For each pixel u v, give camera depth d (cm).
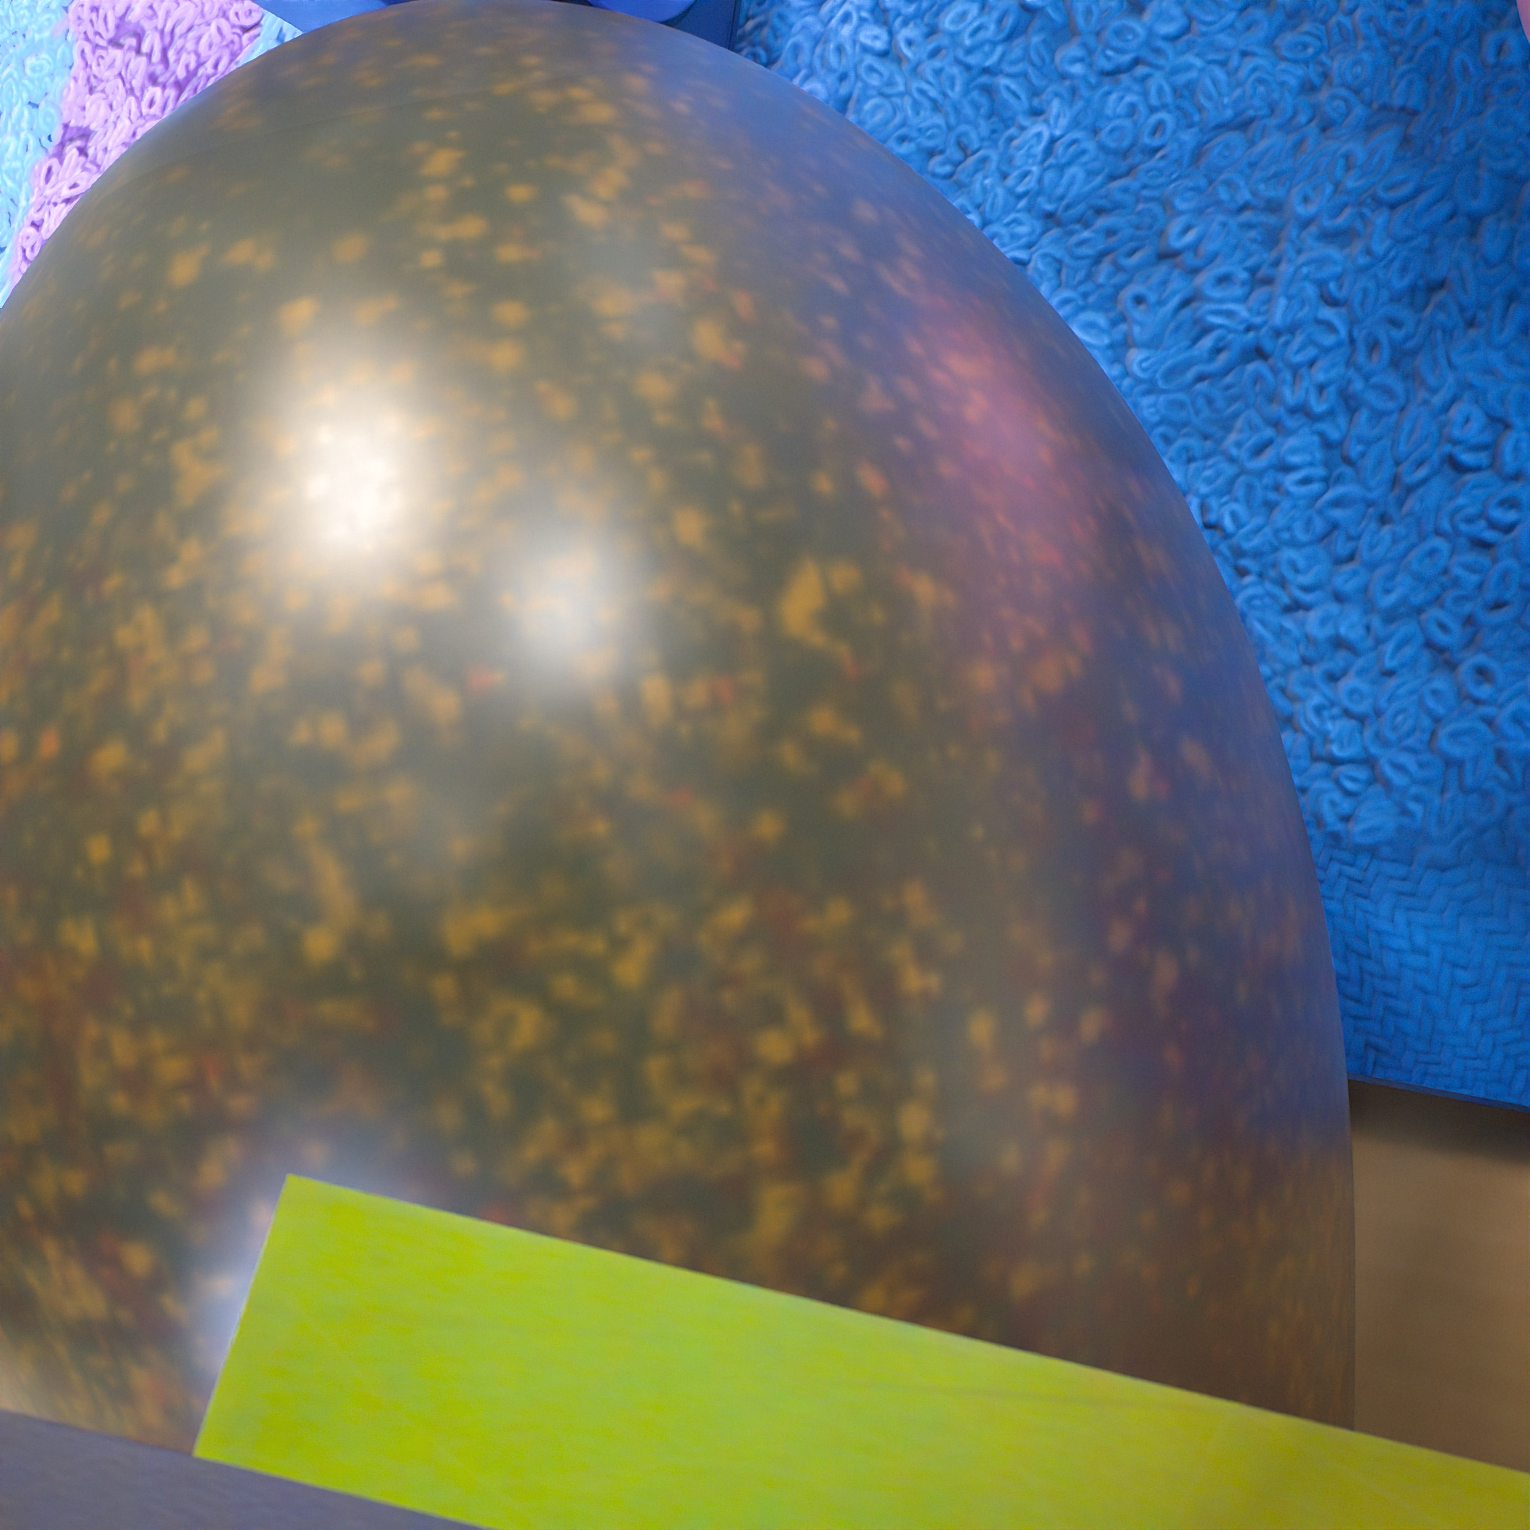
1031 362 14.1
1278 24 18.7
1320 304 18.1
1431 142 18.0
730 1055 12.5
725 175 13.7
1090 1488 6.7
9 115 25.1
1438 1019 16.8
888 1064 12.6
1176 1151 13.2
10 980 13.2
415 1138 12.5
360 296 13.2
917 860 12.6
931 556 12.9
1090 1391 7.1
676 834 12.4
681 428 12.8
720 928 12.4
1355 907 17.2
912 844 12.6
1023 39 19.7
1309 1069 14.0
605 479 12.7
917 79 20.1
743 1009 12.5
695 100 14.1
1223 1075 13.4
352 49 14.5
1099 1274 13.0
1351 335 18.0
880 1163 12.6
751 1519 6.2
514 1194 12.5
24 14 25.3
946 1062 12.7
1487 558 17.2
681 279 13.2
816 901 12.5
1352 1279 14.7
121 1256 13.1
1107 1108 13.0
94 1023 12.9
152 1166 12.9
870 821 12.6
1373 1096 17.4
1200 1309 13.4
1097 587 13.5
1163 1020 13.2
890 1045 12.6
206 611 12.8
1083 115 19.3
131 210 14.1
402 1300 6.8
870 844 12.6
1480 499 17.3
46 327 14.1
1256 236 18.5
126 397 13.4
